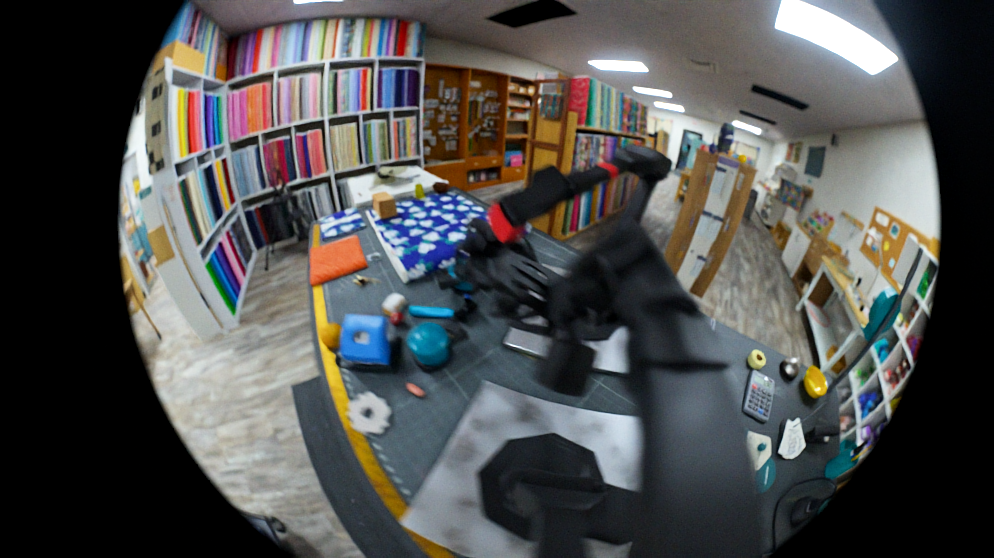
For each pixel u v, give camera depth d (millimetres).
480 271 373
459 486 198
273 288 1338
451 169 3780
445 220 1068
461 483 203
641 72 4065
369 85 2161
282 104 1410
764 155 6128
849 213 1095
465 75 3321
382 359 362
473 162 4052
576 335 193
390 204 988
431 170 3514
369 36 1826
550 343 182
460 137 3848
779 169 4218
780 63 1171
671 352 74
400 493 162
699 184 1766
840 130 1256
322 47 1465
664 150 8065
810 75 909
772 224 4141
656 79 4283
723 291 2040
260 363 695
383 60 2191
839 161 1386
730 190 1319
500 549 95
